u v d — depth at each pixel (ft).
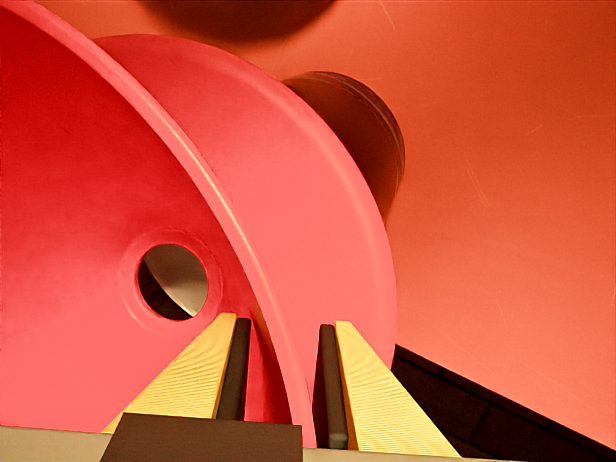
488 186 0.933
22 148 0.451
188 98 0.507
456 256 0.985
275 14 0.939
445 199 0.959
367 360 0.305
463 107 0.905
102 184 0.508
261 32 0.955
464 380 4.433
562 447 4.385
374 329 0.500
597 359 0.974
